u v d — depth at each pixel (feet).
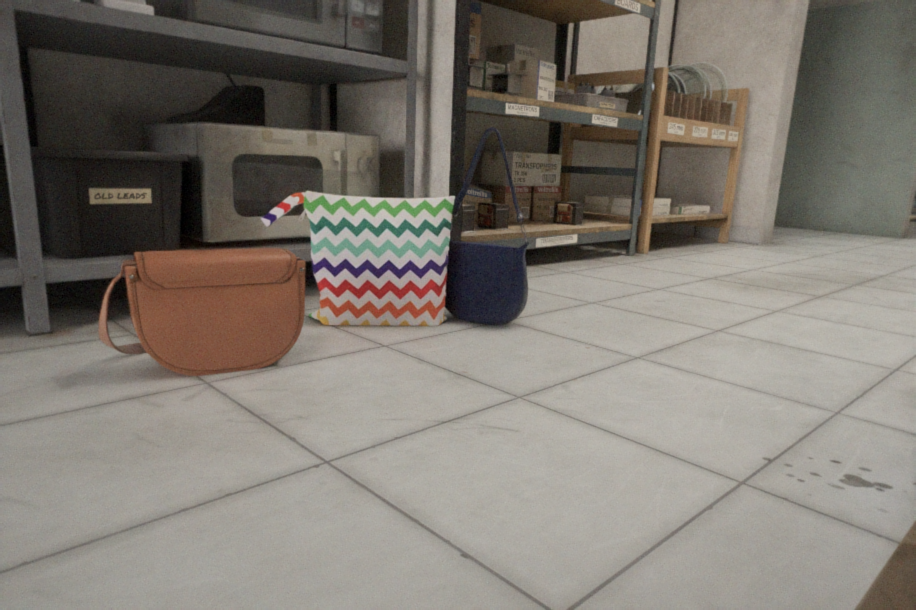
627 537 1.898
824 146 12.750
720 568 1.769
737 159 9.613
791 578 1.740
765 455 2.492
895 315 5.161
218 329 3.095
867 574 1.774
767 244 10.006
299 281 3.248
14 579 1.610
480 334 4.070
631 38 9.733
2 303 4.352
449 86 5.191
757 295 5.768
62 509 1.925
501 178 7.507
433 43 5.262
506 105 6.017
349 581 1.649
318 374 3.199
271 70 5.232
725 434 2.674
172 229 4.267
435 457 2.356
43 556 1.703
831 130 12.627
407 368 3.347
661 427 2.718
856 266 7.923
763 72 9.568
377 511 1.980
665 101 8.085
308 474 2.192
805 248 9.665
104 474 2.139
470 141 7.845
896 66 11.744
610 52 9.440
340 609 1.546
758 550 1.862
